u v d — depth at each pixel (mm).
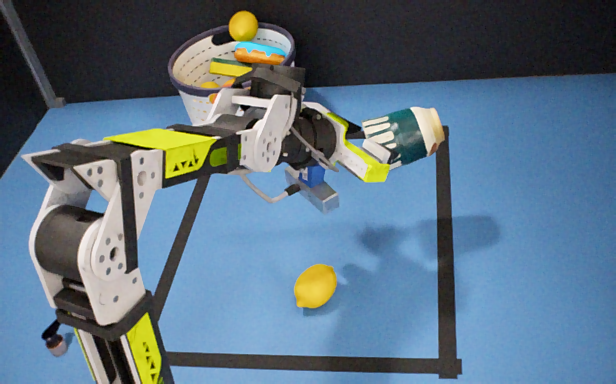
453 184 1102
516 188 1073
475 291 935
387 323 918
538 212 1027
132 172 509
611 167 1075
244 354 916
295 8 1259
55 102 1471
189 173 584
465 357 860
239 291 1002
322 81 1367
